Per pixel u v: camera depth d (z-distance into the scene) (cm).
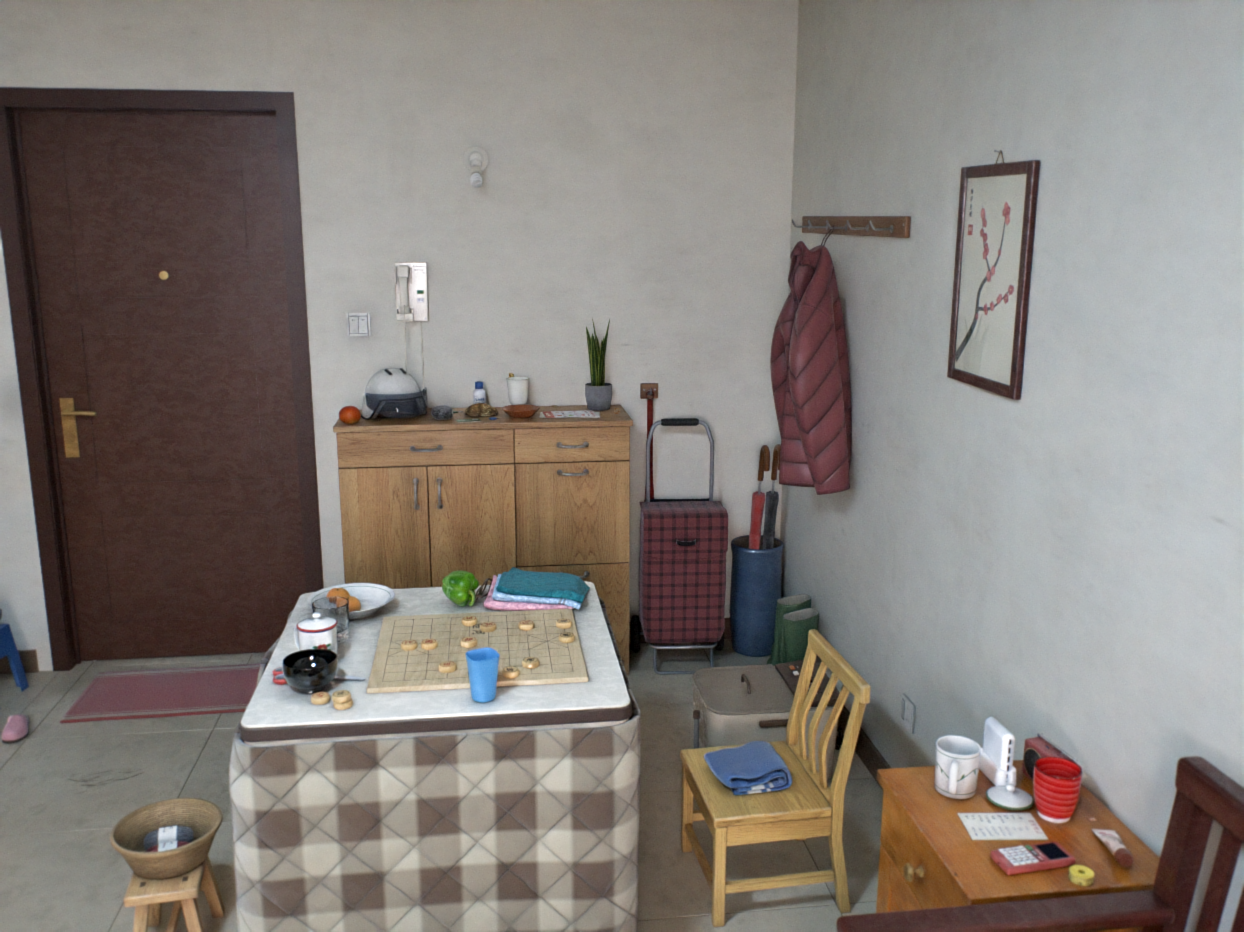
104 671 416.7
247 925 226.0
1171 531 190.3
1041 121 230.5
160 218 394.2
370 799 220.9
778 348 368.3
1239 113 170.7
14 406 394.8
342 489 382.6
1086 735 219.3
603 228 408.9
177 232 396.0
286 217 392.2
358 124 389.6
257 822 218.6
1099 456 212.0
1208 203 178.5
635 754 229.0
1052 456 229.6
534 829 226.8
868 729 346.3
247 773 216.8
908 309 305.0
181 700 390.5
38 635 413.8
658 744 360.3
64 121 383.1
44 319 396.3
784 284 422.7
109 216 391.8
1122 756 206.9
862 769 344.3
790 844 303.0
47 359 399.4
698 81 401.9
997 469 254.4
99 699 391.1
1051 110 226.4
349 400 410.2
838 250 363.2
